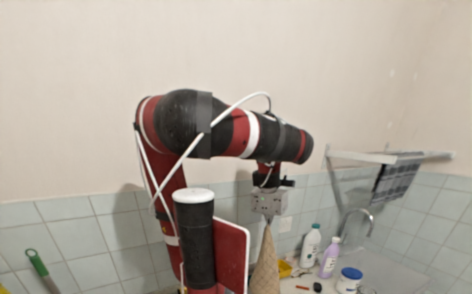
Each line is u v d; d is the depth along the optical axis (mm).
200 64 683
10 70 514
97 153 670
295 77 849
